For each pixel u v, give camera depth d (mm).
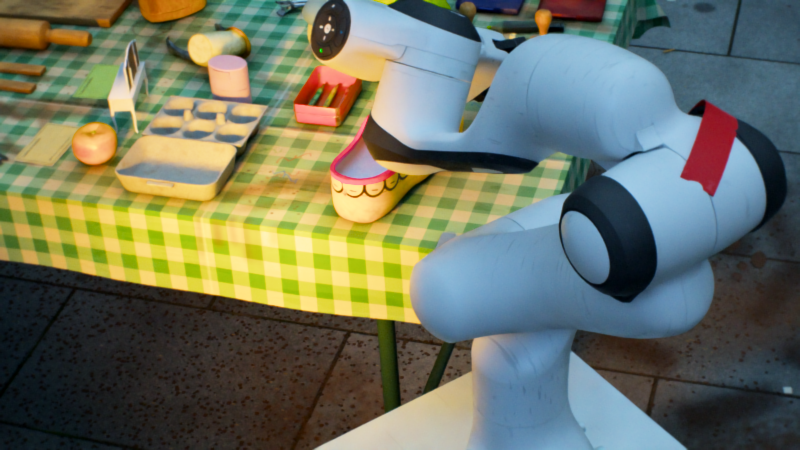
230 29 2284
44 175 2084
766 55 3620
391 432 1871
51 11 2451
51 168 2097
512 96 1361
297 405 2718
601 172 3256
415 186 2008
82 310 2975
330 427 2668
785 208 3112
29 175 2086
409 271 1928
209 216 1980
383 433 1870
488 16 2376
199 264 2027
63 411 2738
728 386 2690
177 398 2751
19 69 2316
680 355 2765
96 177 2072
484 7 2381
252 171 2060
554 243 1446
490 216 1944
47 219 2067
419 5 1562
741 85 3514
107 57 2344
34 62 2348
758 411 2631
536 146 1384
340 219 1958
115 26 2426
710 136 1269
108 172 2080
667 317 1324
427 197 1986
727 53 3638
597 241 1227
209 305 2968
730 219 1257
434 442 1852
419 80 1541
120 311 2966
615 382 2717
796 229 3052
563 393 1672
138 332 2910
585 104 1278
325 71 2219
